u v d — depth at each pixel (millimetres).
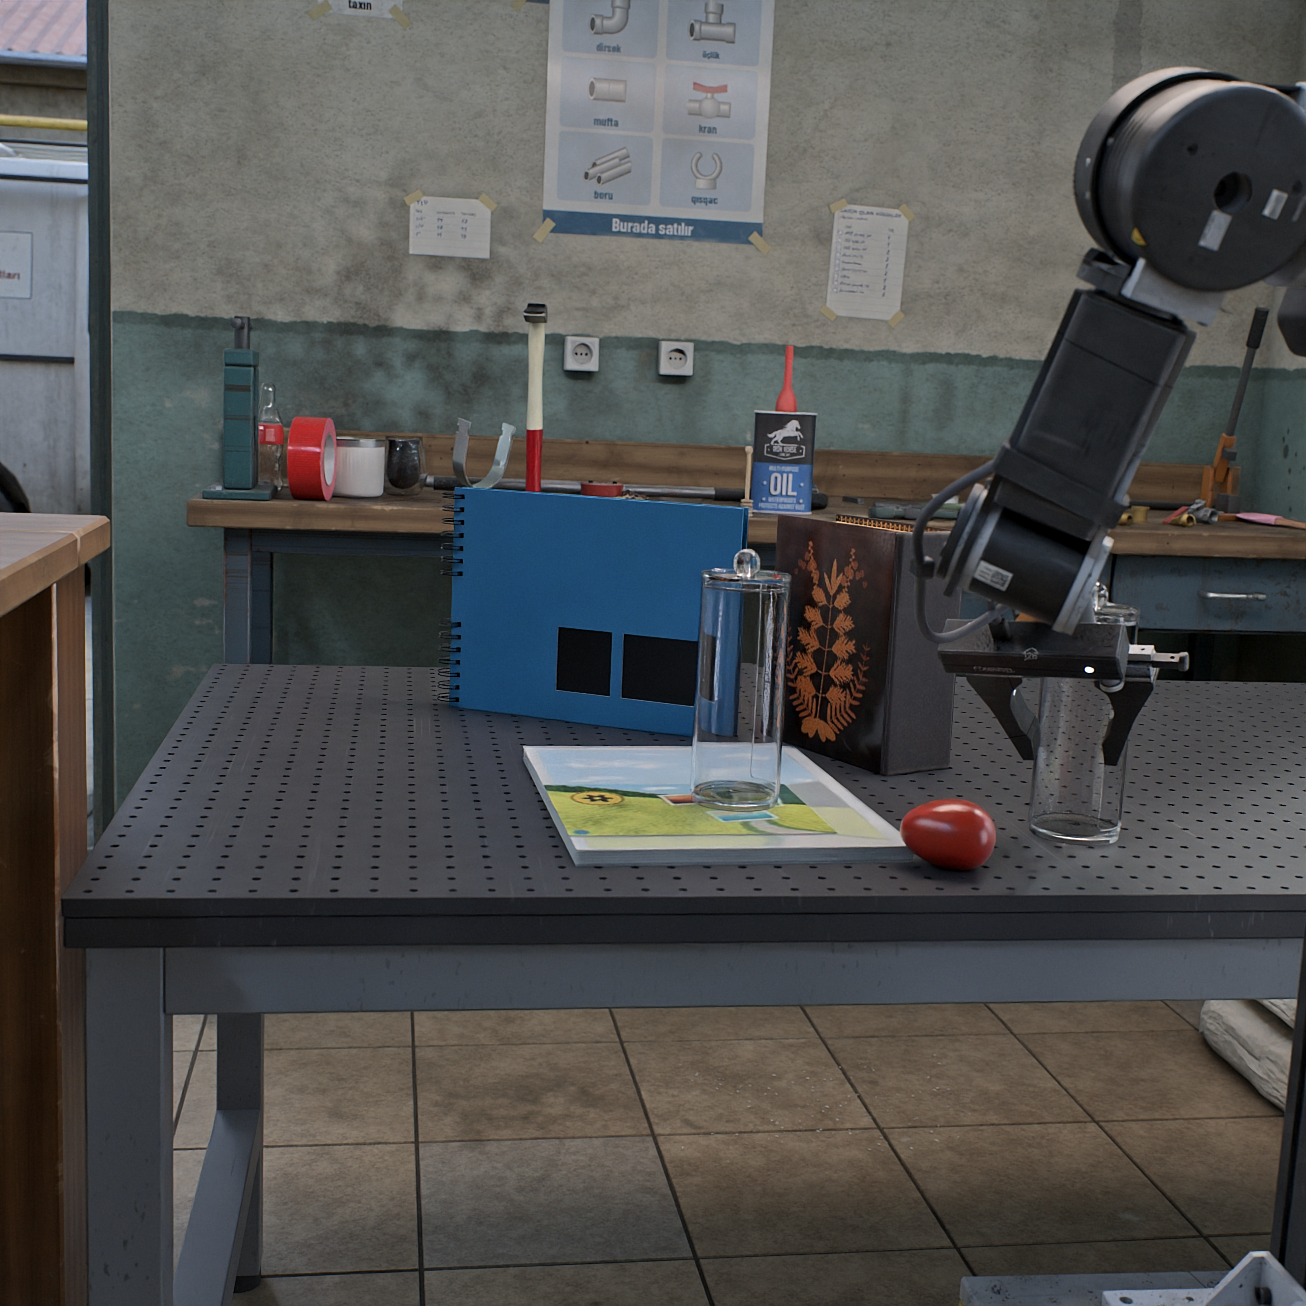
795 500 2717
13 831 1314
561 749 1440
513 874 1109
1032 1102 2509
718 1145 2320
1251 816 1359
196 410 3031
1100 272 858
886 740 1437
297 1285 1918
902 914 1106
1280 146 809
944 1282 1989
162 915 1029
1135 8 3188
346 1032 2655
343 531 2543
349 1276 1942
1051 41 3172
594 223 3090
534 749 1433
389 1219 2077
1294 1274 970
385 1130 2319
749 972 1106
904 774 1456
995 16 3147
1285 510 3269
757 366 3184
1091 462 876
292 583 3110
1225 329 3323
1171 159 806
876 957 1119
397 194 3026
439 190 3037
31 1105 1352
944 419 3260
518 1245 2028
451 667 1650
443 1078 2499
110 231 2966
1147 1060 2689
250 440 2502
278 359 3040
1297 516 3225
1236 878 1178
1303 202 821
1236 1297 997
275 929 1043
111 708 3305
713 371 3172
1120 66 3202
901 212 3178
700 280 3139
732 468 3178
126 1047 1051
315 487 2510
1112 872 1178
